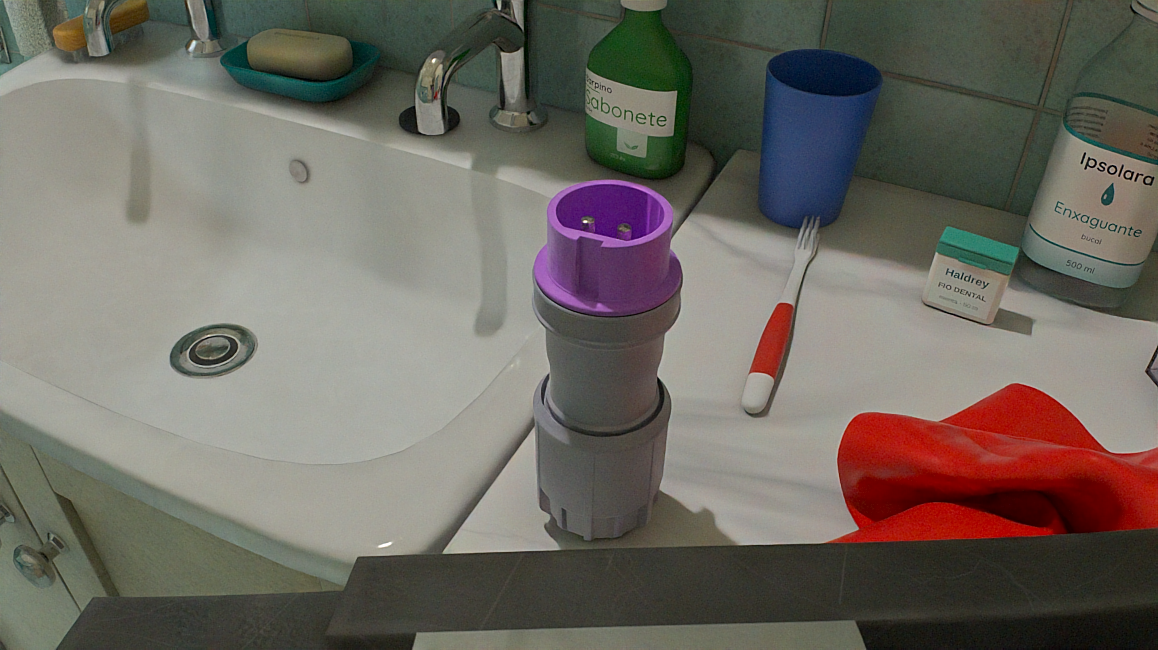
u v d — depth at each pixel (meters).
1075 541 0.053
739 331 0.546
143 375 0.707
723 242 0.618
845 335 0.545
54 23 0.931
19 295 0.772
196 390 0.696
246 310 0.770
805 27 0.647
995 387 0.514
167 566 0.554
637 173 0.674
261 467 0.455
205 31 0.815
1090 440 0.478
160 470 0.450
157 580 0.576
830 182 0.606
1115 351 0.541
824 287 0.582
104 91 0.806
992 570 0.051
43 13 0.932
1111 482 0.355
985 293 0.543
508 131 0.728
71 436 0.466
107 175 0.851
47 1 0.921
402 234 0.753
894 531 0.387
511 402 0.494
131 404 0.681
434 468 0.456
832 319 0.557
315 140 0.741
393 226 0.753
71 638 0.055
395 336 0.747
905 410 0.498
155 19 0.906
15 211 0.813
